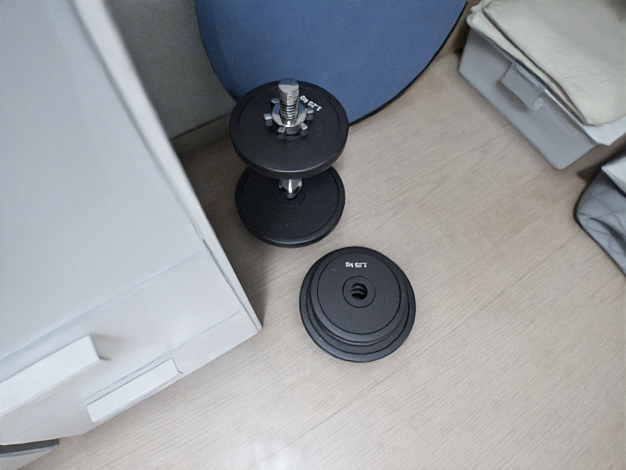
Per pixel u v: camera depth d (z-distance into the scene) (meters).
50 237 0.225
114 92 0.129
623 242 0.694
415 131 0.820
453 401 0.591
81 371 0.248
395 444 0.562
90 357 0.247
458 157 0.795
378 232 0.714
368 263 0.623
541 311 0.658
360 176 0.766
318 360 0.613
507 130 0.833
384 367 0.611
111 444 0.545
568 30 0.690
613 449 0.555
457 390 0.599
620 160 0.652
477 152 0.803
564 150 0.818
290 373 0.603
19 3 0.306
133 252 0.414
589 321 0.652
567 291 0.675
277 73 0.602
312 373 0.604
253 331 0.583
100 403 0.411
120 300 0.582
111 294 0.579
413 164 0.782
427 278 0.678
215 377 0.596
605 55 0.661
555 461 0.551
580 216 0.715
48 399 0.321
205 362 0.578
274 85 0.520
